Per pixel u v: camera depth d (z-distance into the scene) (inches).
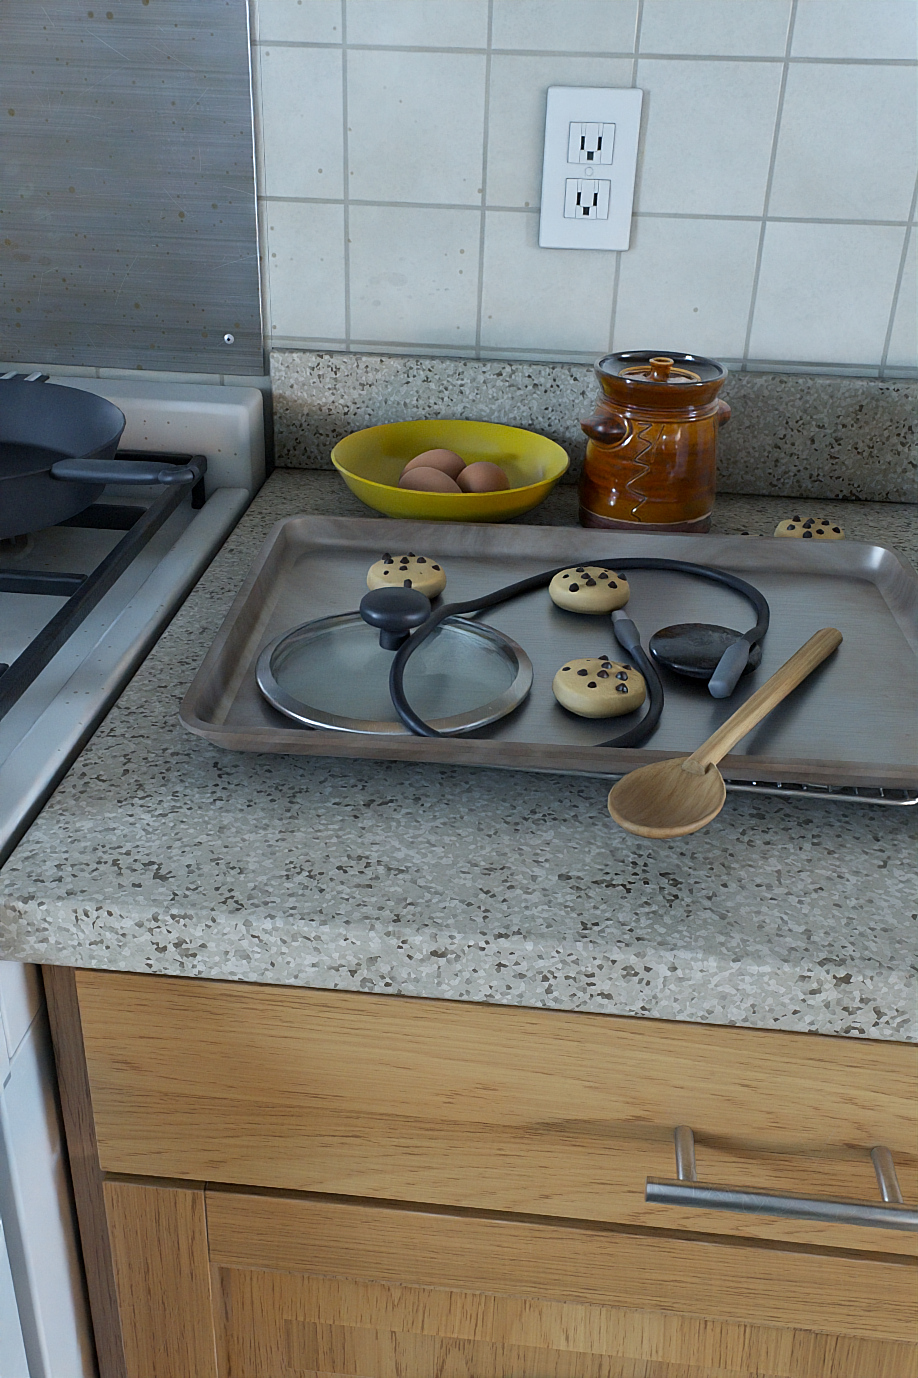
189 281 42.45
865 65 37.83
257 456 43.20
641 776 24.54
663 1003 23.13
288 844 25.24
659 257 40.79
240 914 23.32
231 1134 27.39
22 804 26.05
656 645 30.48
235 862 24.68
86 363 44.08
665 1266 27.91
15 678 28.35
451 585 34.49
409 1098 26.41
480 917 23.41
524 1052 25.53
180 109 40.07
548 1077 25.76
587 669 28.71
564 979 23.10
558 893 24.09
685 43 38.01
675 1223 27.27
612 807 23.24
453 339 42.60
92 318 43.35
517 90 39.01
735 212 39.97
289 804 26.46
